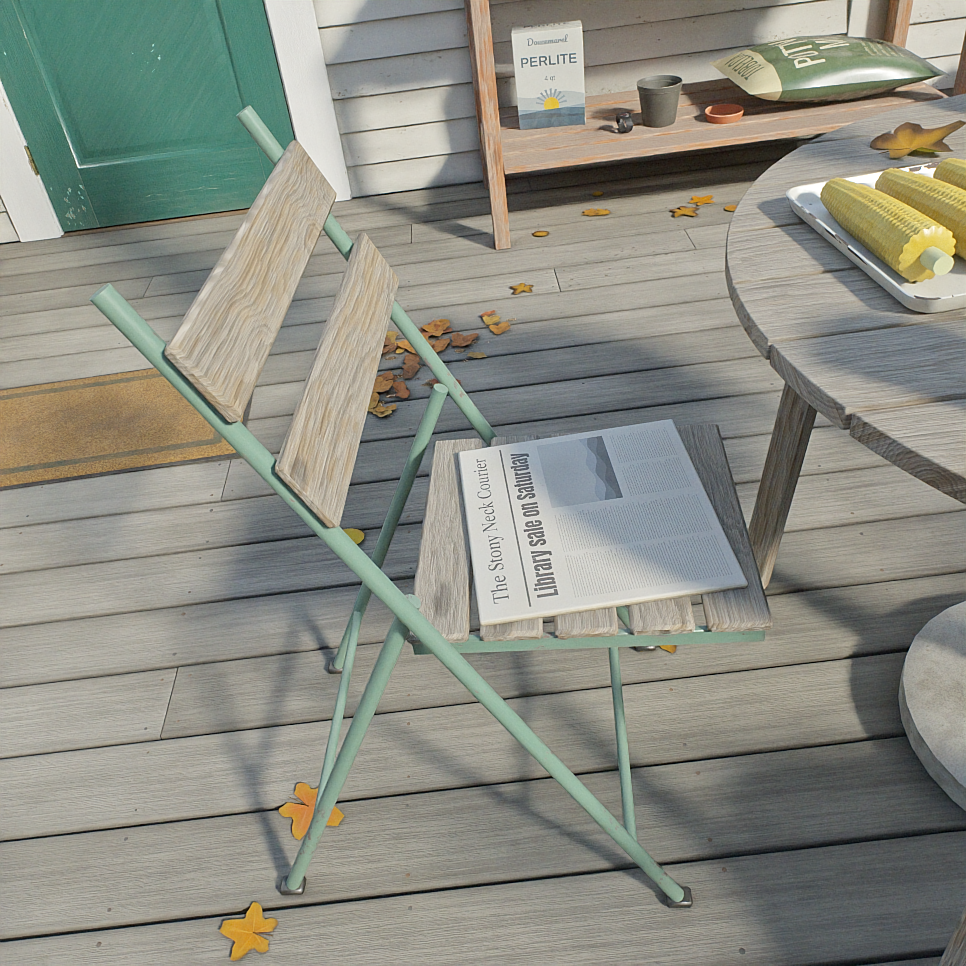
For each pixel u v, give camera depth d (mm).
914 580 1502
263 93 2903
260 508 1841
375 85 2911
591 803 998
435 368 1134
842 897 1116
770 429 1862
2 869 1269
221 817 1295
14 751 1427
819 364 738
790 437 1280
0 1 2699
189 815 1305
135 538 1810
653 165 3069
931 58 2972
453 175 3104
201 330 682
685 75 2952
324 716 1416
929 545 1562
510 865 1193
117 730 1438
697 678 1395
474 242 2738
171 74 2858
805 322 791
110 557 1770
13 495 1969
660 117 2617
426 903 1165
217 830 1280
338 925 1156
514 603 917
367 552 1702
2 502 1954
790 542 1603
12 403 2258
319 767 1344
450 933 1133
